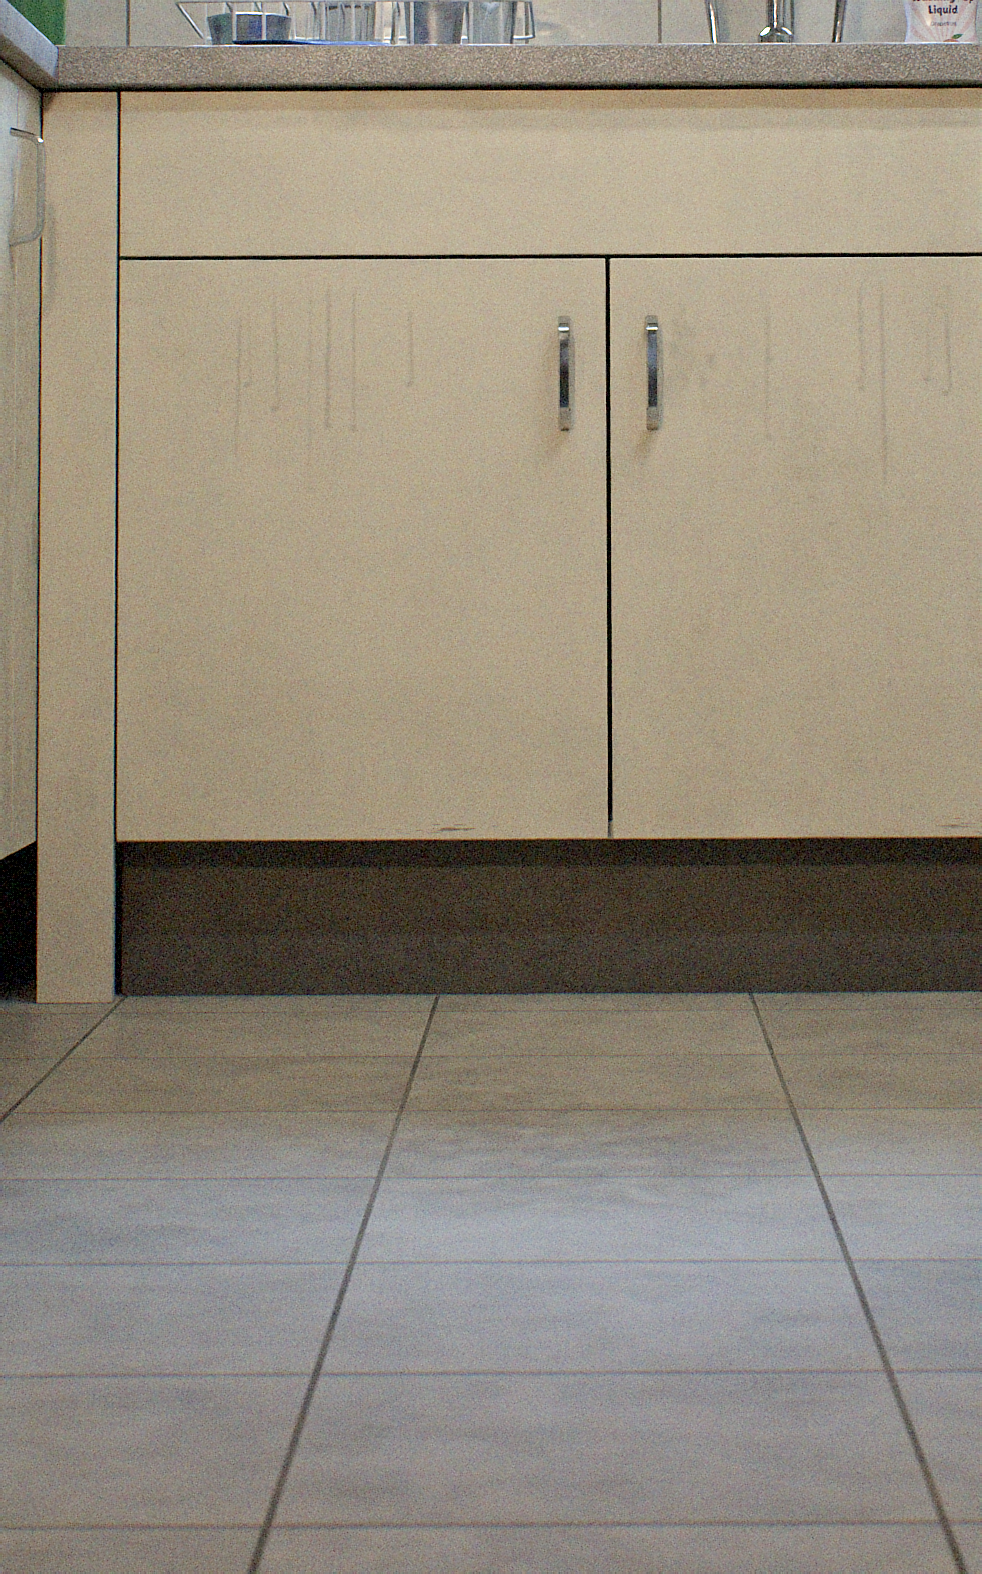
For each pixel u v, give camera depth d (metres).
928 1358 1.969
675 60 3.555
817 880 3.575
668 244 3.563
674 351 3.555
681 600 3.536
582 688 3.529
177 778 3.521
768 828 3.519
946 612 3.536
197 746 3.524
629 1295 2.137
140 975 3.566
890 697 3.529
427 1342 2.014
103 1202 2.447
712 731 3.526
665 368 3.553
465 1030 3.299
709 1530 1.629
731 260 3.562
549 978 3.567
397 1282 2.178
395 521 3.541
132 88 3.580
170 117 3.571
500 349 3.554
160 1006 3.480
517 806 3.520
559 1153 2.634
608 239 3.563
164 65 3.553
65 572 3.536
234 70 3.553
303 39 4.042
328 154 3.569
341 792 3.521
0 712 3.310
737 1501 1.678
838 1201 2.437
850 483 3.545
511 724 3.526
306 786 3.521
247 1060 3.114
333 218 3.564
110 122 3.570
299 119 3.571
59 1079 3.009
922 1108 2.834
